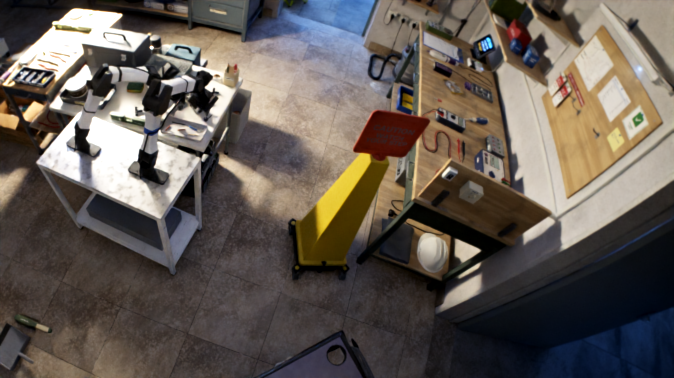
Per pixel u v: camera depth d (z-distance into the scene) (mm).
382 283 2347
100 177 1633
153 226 2112
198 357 2091
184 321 2166
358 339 2192
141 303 2188
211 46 3163
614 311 1404
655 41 651
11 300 2125
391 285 2346
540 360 2195
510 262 1612
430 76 1988
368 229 2496
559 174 1334
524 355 2206
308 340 2172
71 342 2063
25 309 2112
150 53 1971
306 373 1074
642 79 761
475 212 1511
